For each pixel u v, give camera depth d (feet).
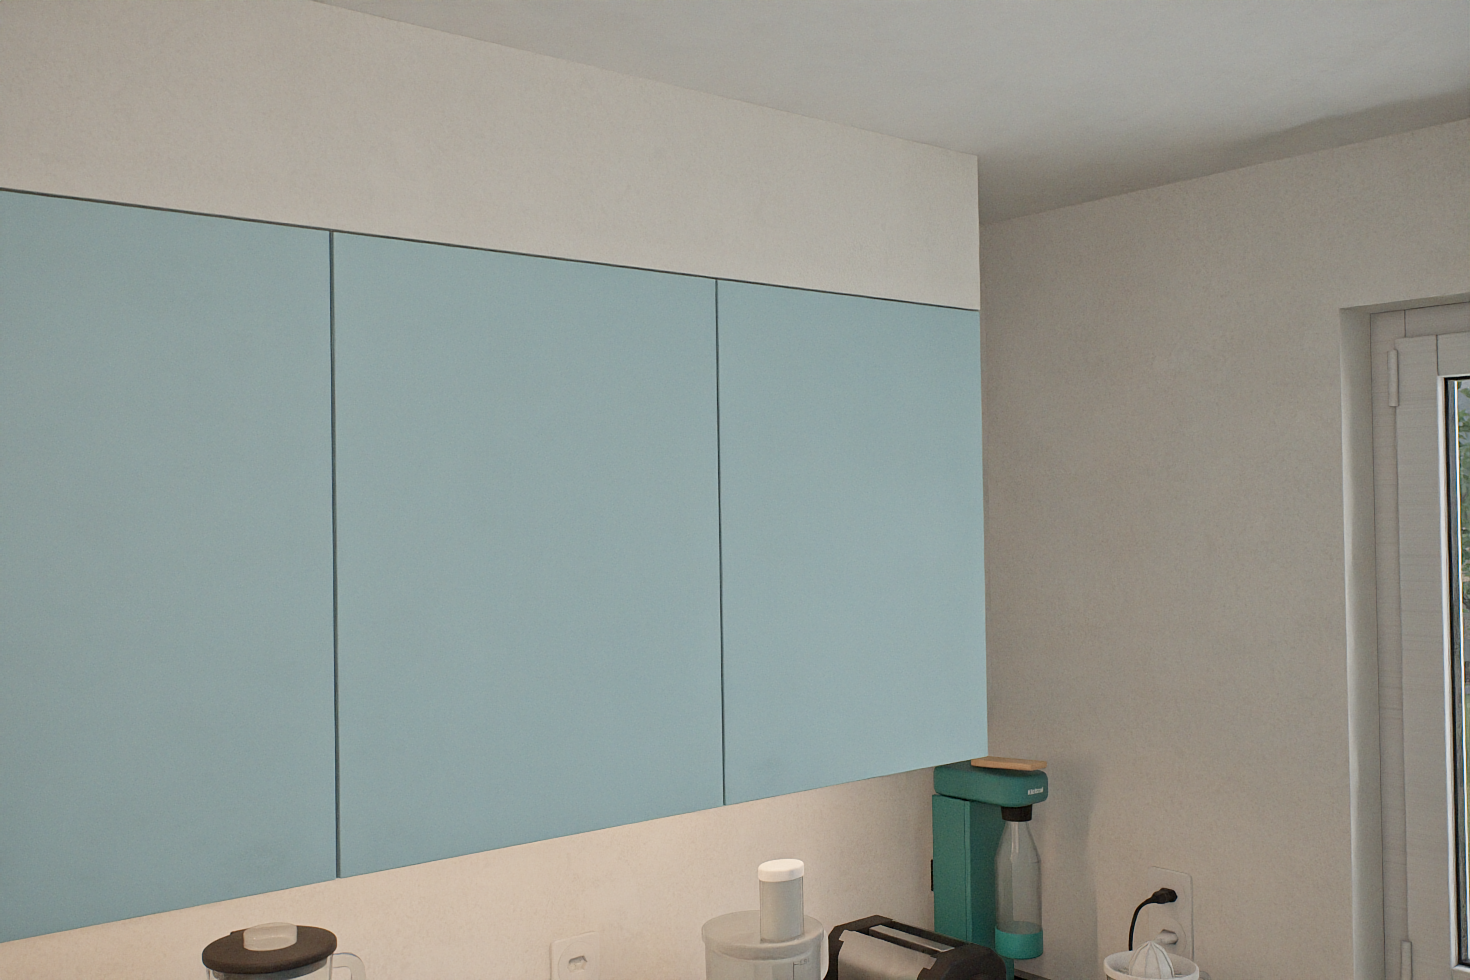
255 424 4.850
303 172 4.985
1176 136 7.045
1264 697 7.624
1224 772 7.811
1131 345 8.277
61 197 4.503
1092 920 8.498
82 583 4.477
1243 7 5.237
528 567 5.543
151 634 4.611
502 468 5.477
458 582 5.342
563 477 5.658
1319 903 7.383
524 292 5.559
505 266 5.506
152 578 4.617
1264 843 7.625
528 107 5.595
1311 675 7.416
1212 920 7.870
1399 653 7.381
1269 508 7.600
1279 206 7.552
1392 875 7.411
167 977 5.726
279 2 4.943
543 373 5.608
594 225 5.787
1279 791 7.557
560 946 6.907
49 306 4.433
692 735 6.053
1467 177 6.797
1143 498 8.215
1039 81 6.104
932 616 7.056
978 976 7.239
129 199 4.600
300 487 4.949
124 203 4.601
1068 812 8.635
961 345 7.245
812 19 5.293
